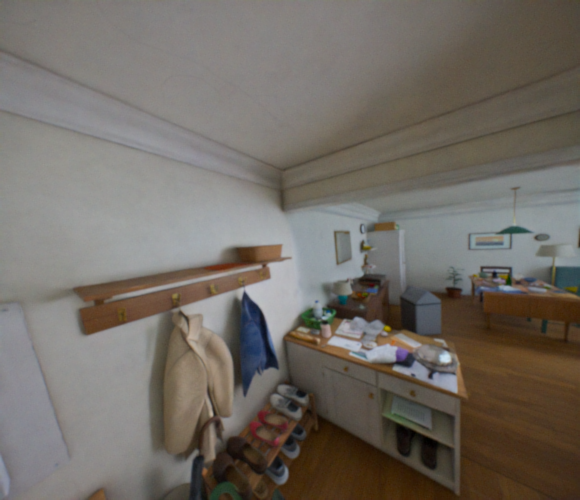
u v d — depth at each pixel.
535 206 3.283
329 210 2.358
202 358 0.884
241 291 1.208
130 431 0.746
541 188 2.760
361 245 3.427
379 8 0.427
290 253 1.656
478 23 0.472
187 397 0.816
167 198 0.868
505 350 2.152
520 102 0.741
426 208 4.104
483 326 2.703
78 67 0.517
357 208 3.221
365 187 1.187
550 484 1.026
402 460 1.165
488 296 2.511
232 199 1.163
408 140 0.978
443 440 1.008
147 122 0.728
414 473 1.110
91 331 0.650
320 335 1.538
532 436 1.263
